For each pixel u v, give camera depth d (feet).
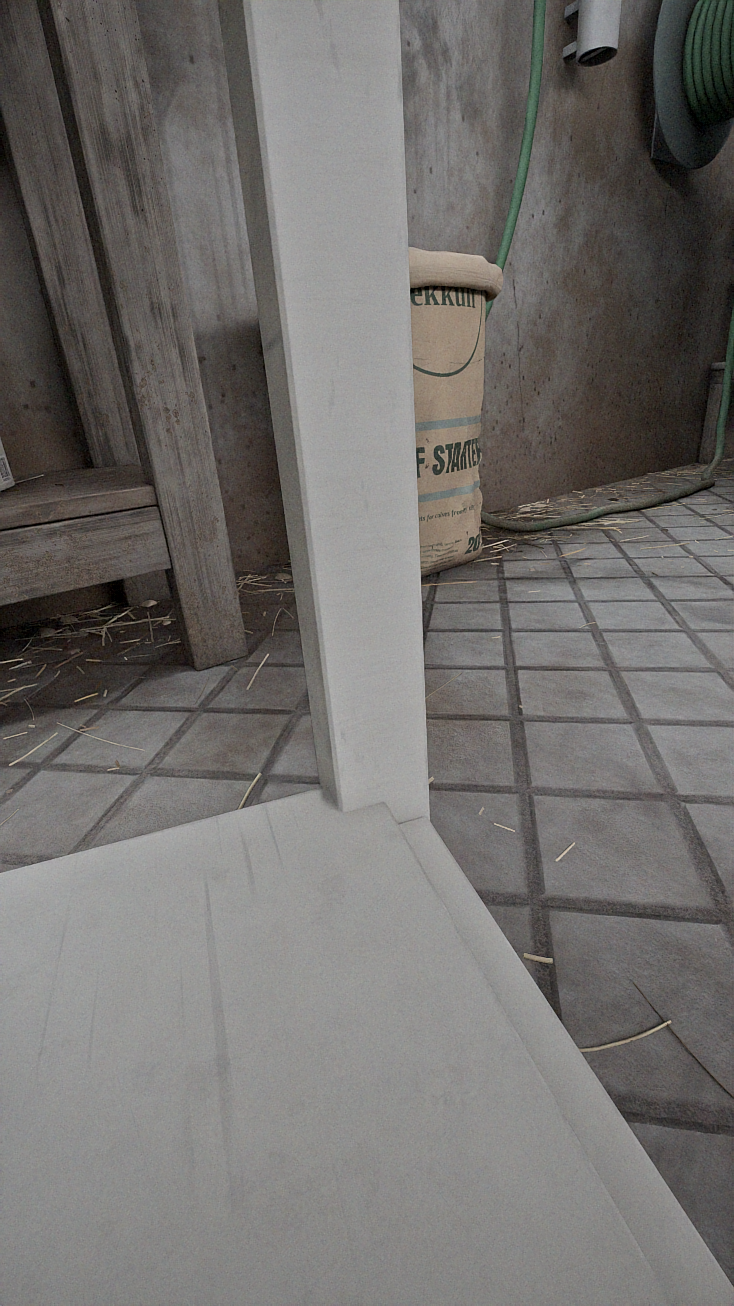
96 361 2.657
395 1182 0.384
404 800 0.750
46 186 2.376
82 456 2.909
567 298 4.490
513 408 4.505
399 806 0.751
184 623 2.210
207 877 0.642
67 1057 0.473
